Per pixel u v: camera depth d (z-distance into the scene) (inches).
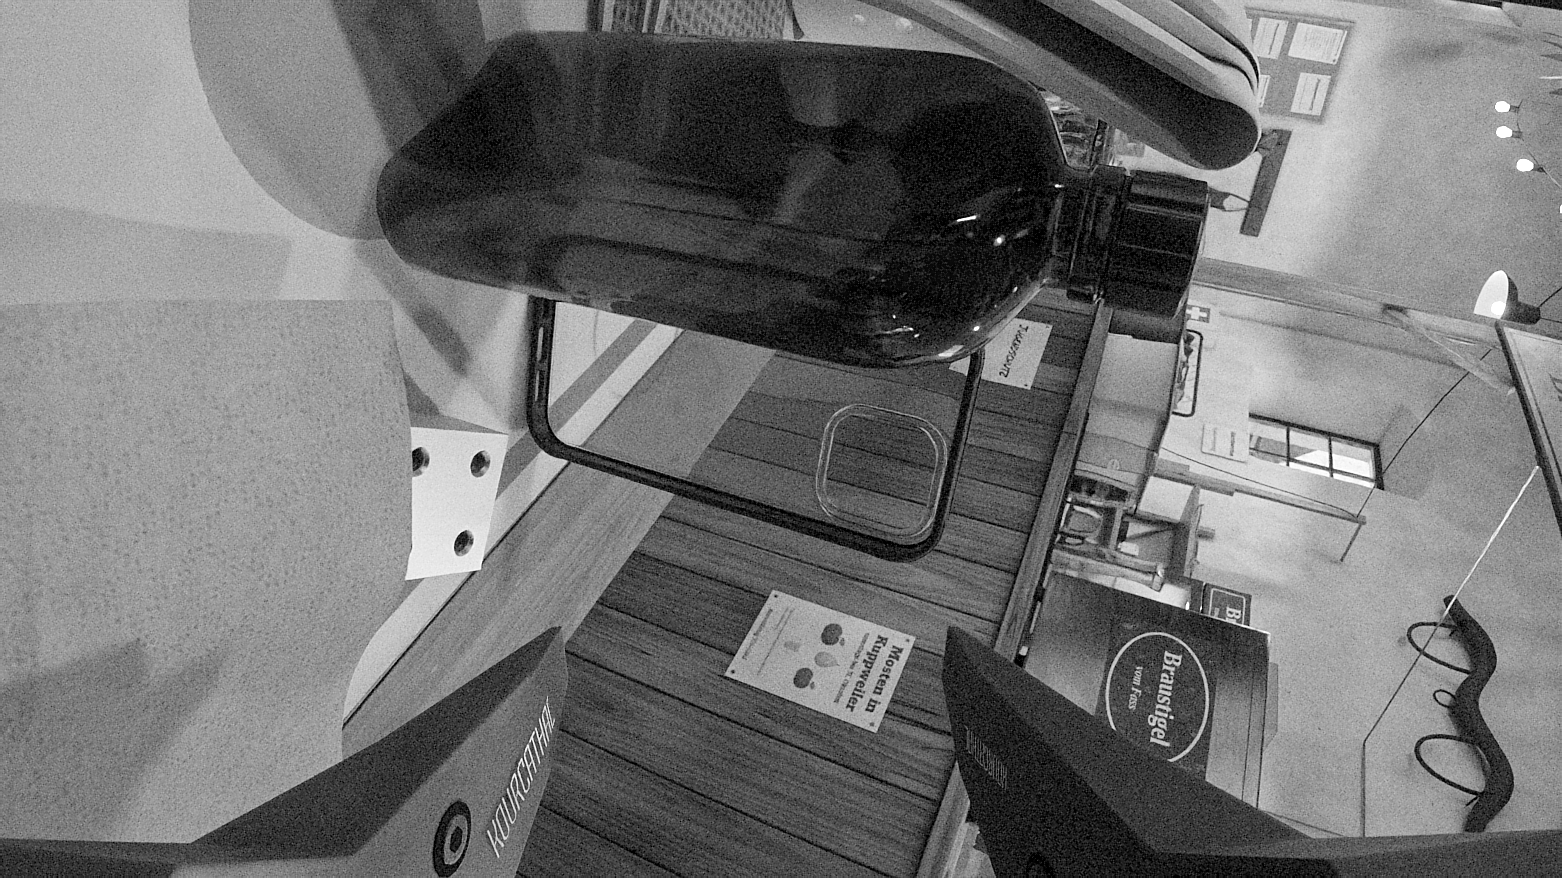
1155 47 6.20
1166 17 6.56
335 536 7.89
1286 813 128.40
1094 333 81.73
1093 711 53.25
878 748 52.15
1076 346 81.40
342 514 7.89
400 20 8.18
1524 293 187.00
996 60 6.63
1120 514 160.36
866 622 59.27
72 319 5.23
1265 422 218.21
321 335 7.49
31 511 5.13
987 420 74.25
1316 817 127.19
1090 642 57.16
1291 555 167.33
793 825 48.99
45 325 5.06
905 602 60.41
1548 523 166.49
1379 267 201.86
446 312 10.04
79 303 5.28
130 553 5.92
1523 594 153.89
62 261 5.86
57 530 5.34
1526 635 146.89
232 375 6.55
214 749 7.94
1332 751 135.23
